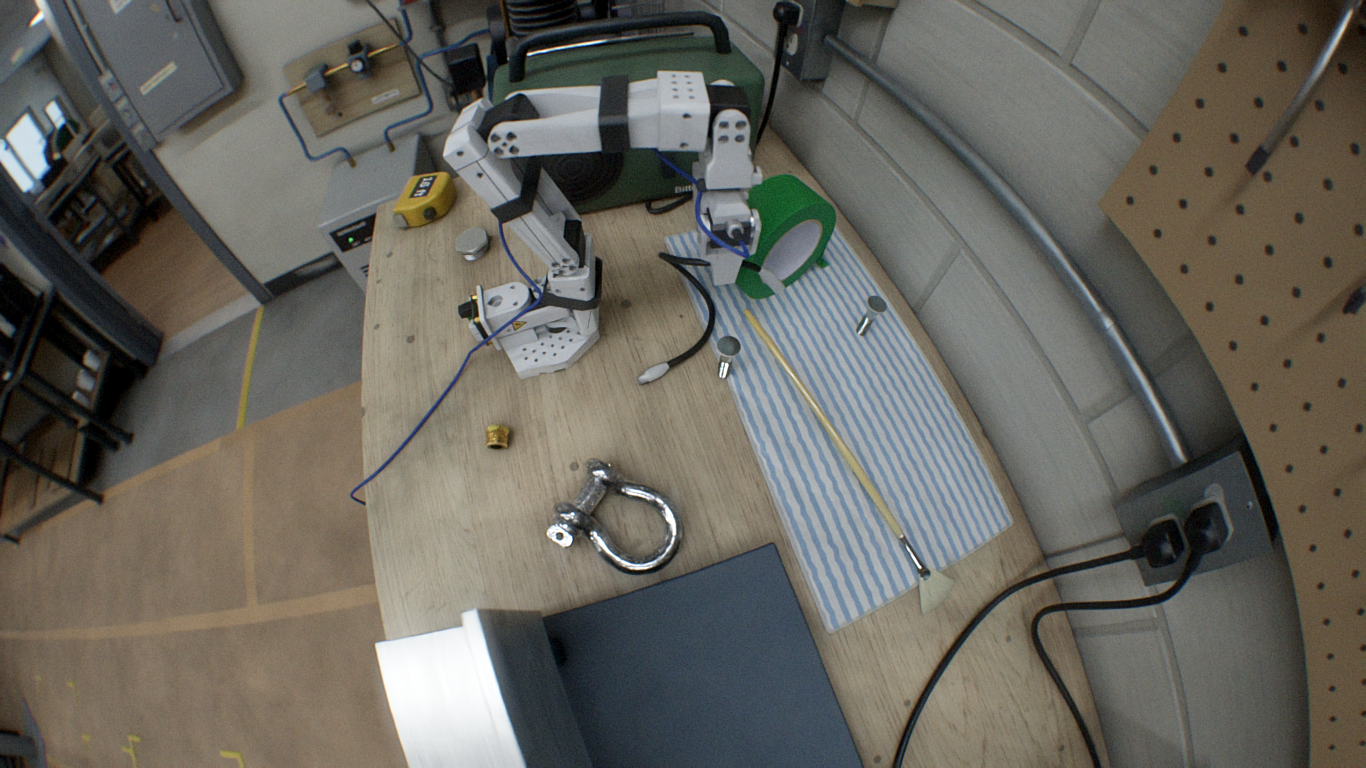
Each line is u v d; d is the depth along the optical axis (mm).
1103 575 285
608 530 375
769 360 454
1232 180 102
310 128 1128
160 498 1130
